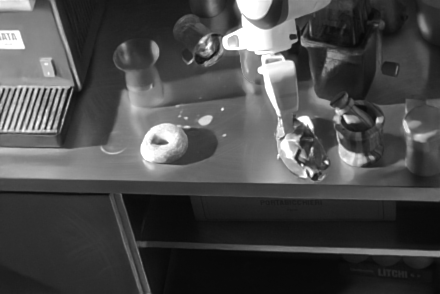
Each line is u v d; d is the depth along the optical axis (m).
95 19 2.537
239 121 2.373
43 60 2.396
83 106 2.456
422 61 2.408
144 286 2.615
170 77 2.475
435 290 2.640
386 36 2.465
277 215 2.509
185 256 2.789
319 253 2.744
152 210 2.588
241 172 2.291
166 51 2.524
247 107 2.393
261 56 2.368
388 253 2.453
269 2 1.973
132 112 2.427
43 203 2.411
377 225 2.483
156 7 2.614
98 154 2.368
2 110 2.467
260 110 2.384
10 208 2.438
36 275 2.602
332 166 2.270
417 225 2.470
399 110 2.335
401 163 2.252
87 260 2.534
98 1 2.556
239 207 2.503
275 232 2.507
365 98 2.366
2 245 2.537
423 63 2.404
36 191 2.381
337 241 2.471
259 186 2.274
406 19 2.469
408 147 2.193
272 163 2.294
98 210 2.403
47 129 2.369
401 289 2.654
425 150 2.173
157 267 2.683
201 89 2.441
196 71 2.475
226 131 2.361
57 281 2.607
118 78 2.493
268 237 2.501
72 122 2.432
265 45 2.119
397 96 2.358
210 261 2.771
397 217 2.489
